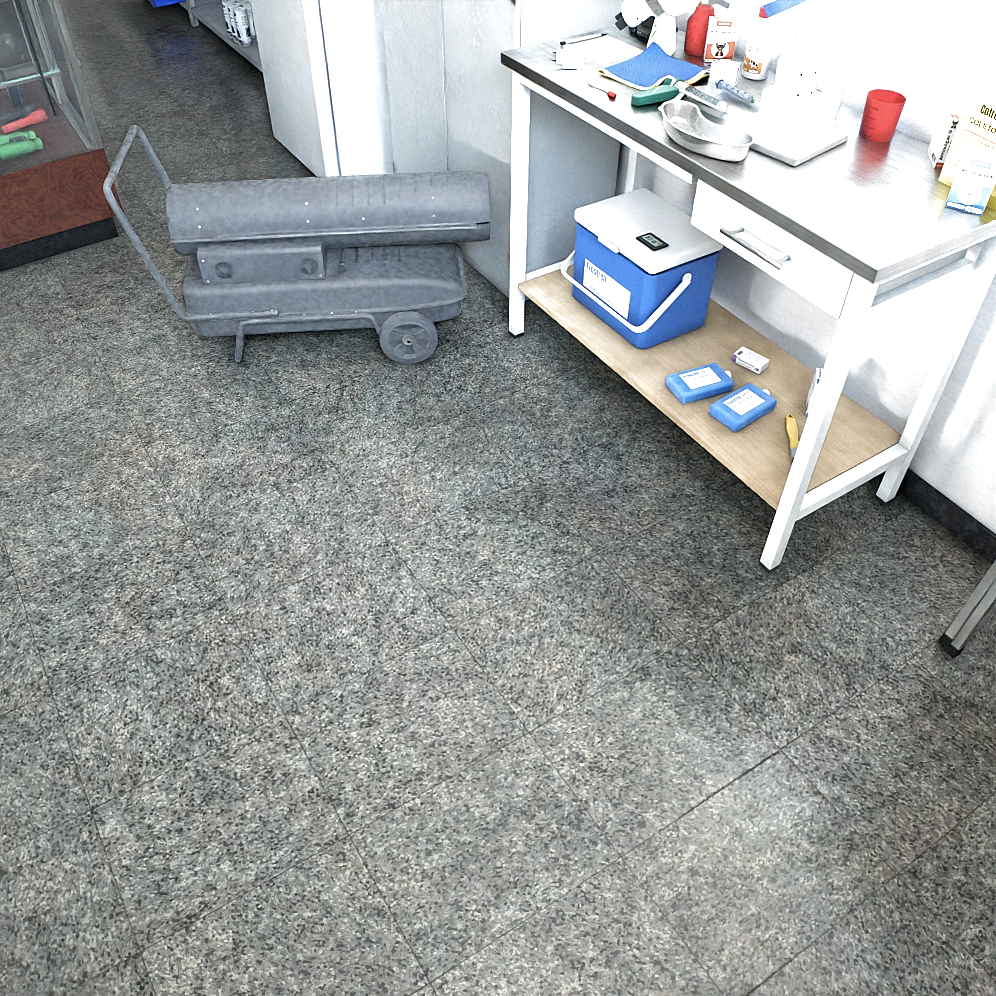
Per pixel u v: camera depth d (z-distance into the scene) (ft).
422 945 5.102
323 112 10.409
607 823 5.617
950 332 6.316
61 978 4.945
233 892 5.306
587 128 8.639
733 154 5.768
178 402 8.485
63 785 5.774
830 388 5.689
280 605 6.813
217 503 7.560
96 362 8.927
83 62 14.753
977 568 7.058
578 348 9.068
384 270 8.506
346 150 10.881
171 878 5.360
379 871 5.403
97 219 10.326
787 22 5.206
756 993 4.910
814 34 5.294
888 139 6.074
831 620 6.710
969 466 6.964
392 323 8.507
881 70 6.258
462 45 8.351
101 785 5.778
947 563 7.096
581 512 7.488
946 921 5.165
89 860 5.429
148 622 6.696
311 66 10.010
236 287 8.308
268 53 11.030
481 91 8.391
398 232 8.340
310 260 8.248
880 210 5.398
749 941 5.108
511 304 8.944
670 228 7.697
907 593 6.886
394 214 8.221
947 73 5.844
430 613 6.763
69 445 8.068
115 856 5.449
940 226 5.271
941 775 5.822
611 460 7.925
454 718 6.141
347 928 5.166
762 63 6.733
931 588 6.919
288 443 8.080
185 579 6.986
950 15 5.661
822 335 7.771
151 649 6.527
